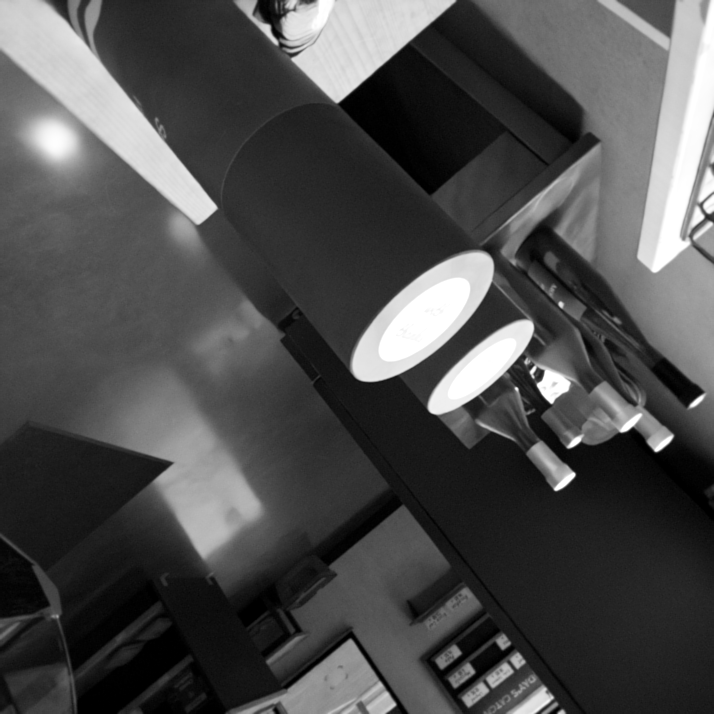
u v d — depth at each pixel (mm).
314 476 4405
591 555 2199
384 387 2548
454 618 5616
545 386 1347
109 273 2028
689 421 1672
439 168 1958
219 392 2918
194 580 4436
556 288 1039
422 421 2473
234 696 3850
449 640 5561
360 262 340
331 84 686
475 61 1188
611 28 787
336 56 663
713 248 958
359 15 642
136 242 2002
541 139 1020
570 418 1644
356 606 5869
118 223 1908
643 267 1222
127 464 2889
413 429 2475
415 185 372
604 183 1107
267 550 4976
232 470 3584
